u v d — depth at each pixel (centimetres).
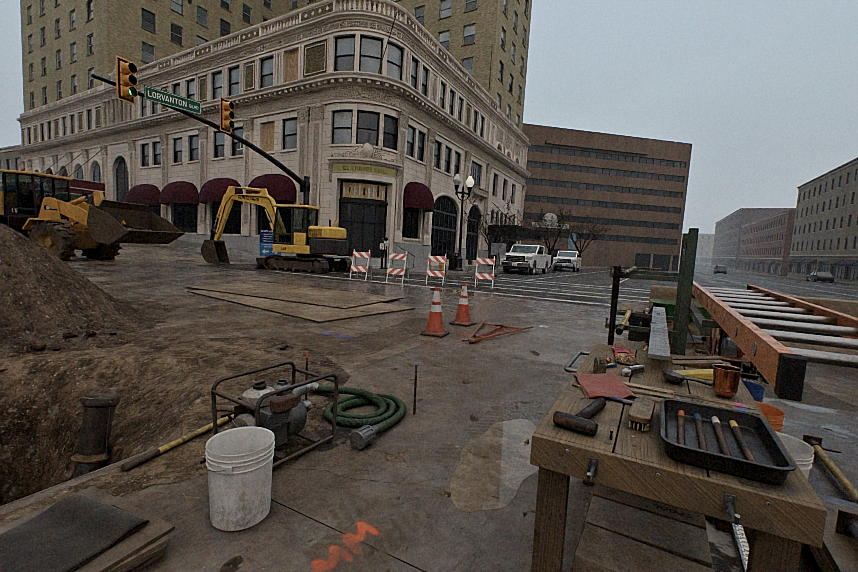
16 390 393.1
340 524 197.4
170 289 991.6
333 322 683.6
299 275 1534.9
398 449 271.9
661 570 133.3
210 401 335.0
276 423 246.4
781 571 102.3
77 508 179.6
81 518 175.2
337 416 304.5
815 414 369.5
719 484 99.1
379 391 376.3
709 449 114.8
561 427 125.9
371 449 270.3
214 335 557.5
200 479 228.4
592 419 133.0
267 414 243.9
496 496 225.1
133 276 1239.3
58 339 468.7
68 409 380.5
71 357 432.5
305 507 208.7
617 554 139.5
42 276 540.9
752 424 129.0
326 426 300.6
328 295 976.7
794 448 230.0
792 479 102.0
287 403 247.1
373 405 343.4
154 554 167.7
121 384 411.0
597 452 111.9
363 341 562.1
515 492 229.8
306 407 272.0
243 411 259.1
